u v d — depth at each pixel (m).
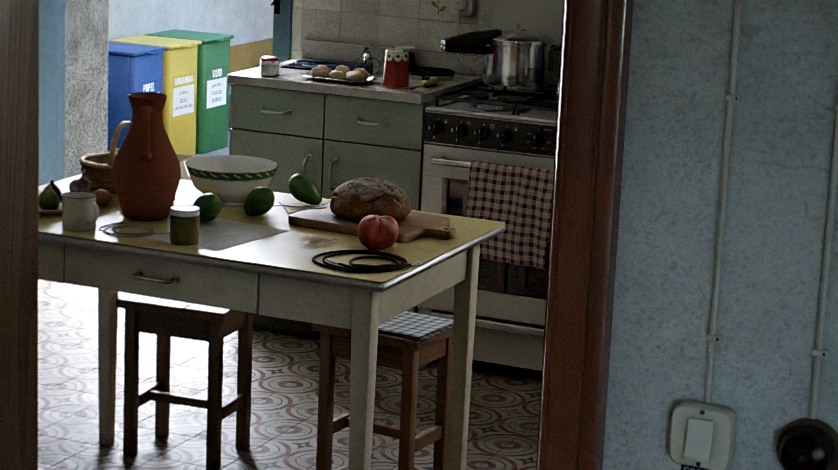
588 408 2.069
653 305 2.044
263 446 5.488
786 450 1.980
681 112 1.995
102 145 7.895
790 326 1.989
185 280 4.522
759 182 1.975
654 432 2.069
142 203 4.720
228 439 5.533
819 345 1.973
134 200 4.719
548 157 6.057
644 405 2.068
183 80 9.618
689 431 2.023
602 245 2.030
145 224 4.715
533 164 6.033
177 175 4.748
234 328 5.293
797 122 1.949
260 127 6.465
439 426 5.201
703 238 2.009
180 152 9.680
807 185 1.956
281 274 4.351
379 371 6.259
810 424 1.991
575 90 2.024
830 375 1.981
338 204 4.750
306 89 6.347
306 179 4.997
